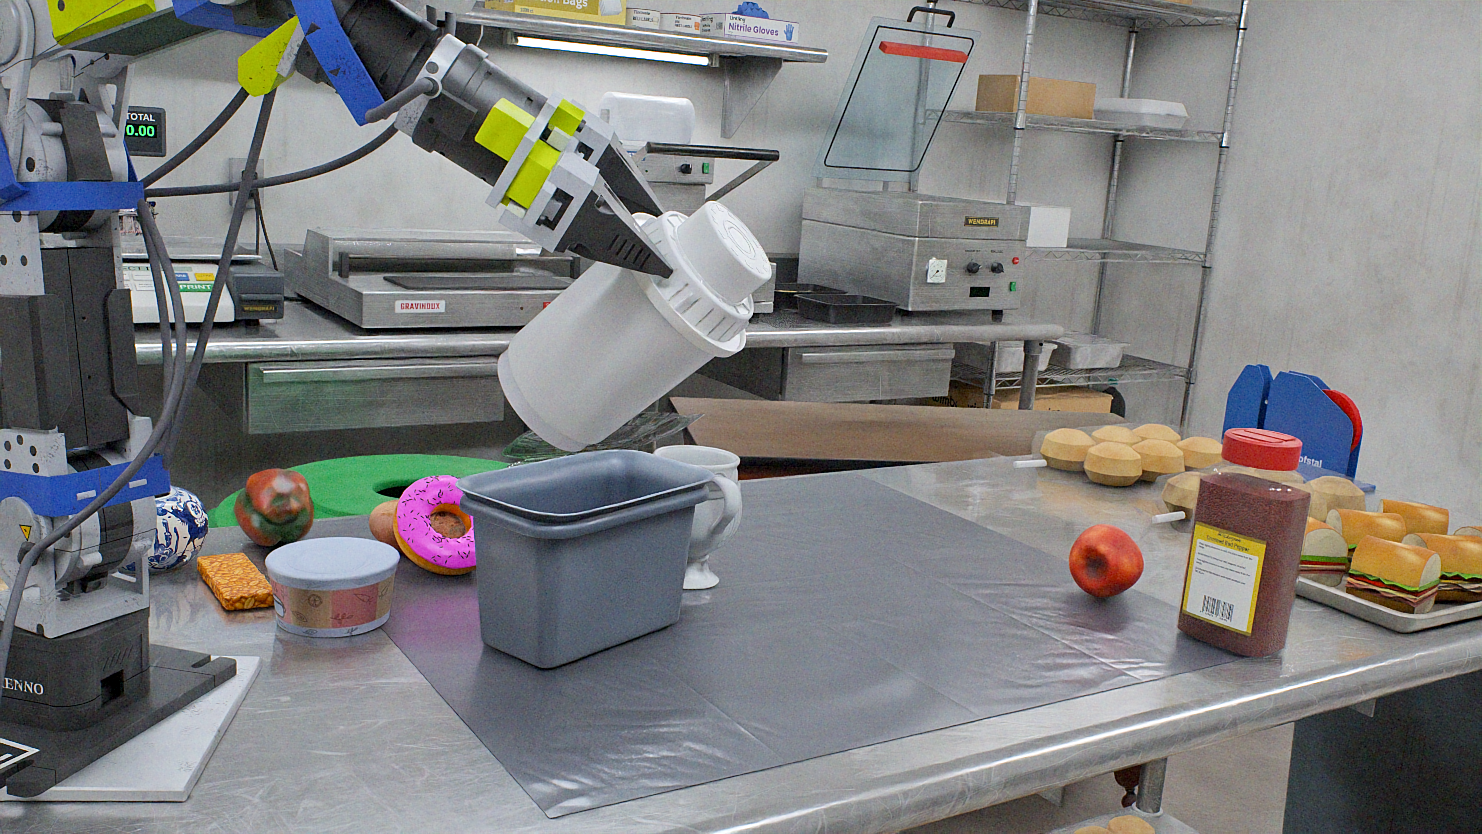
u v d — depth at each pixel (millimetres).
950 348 3379
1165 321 4474
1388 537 1472
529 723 976
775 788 909
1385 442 3829
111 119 858
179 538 1216
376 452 3401
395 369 2598
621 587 1110
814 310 3262
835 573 1366
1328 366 3970
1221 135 4185
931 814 946
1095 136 4509
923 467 1850
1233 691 1139
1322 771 2258
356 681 1028
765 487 1679
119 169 846
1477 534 1462
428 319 2642
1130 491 1802
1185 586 1251
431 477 1298
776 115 3819
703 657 1123
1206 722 1101
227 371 2617
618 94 3346
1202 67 4295
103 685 909
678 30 3383
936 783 948
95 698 881
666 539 1142
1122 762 1051
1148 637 1249
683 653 1128
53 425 830
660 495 1100
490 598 1090
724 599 1266
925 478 1789
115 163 843
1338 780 2233
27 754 838
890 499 1667
